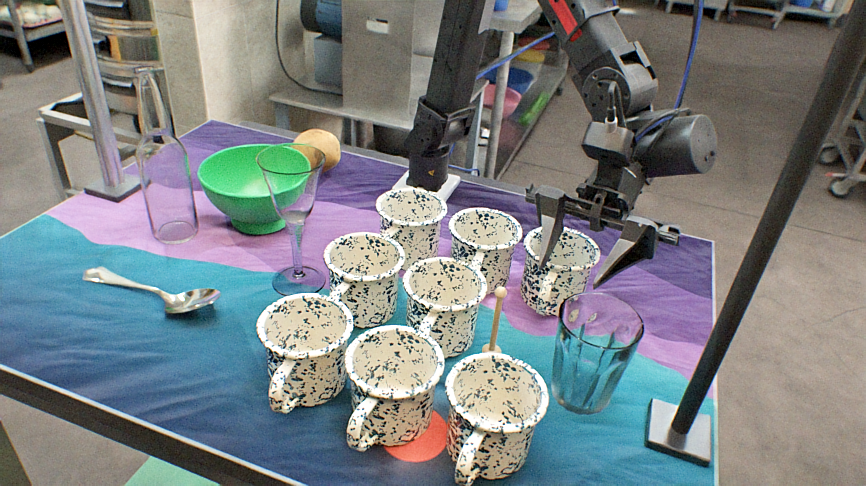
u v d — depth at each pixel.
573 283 0.731
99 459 1.466
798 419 1.739
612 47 0.673
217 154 0.865
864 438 1.701
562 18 0.690
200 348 0.671
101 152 0.879
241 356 0.666
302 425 0.599
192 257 0.802
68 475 1.426
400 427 0.569
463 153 2.348
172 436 0.577
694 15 0.606
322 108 1.772
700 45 4.838
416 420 0.573
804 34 5.389
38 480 1.410
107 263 0.778
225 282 0.766
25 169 2.523
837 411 1.775
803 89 4.145
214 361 0.658
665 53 4.584
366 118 1.738
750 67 4.462
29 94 3.123
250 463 0.560
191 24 1.520
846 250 2.501
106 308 0.711
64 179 2.166
